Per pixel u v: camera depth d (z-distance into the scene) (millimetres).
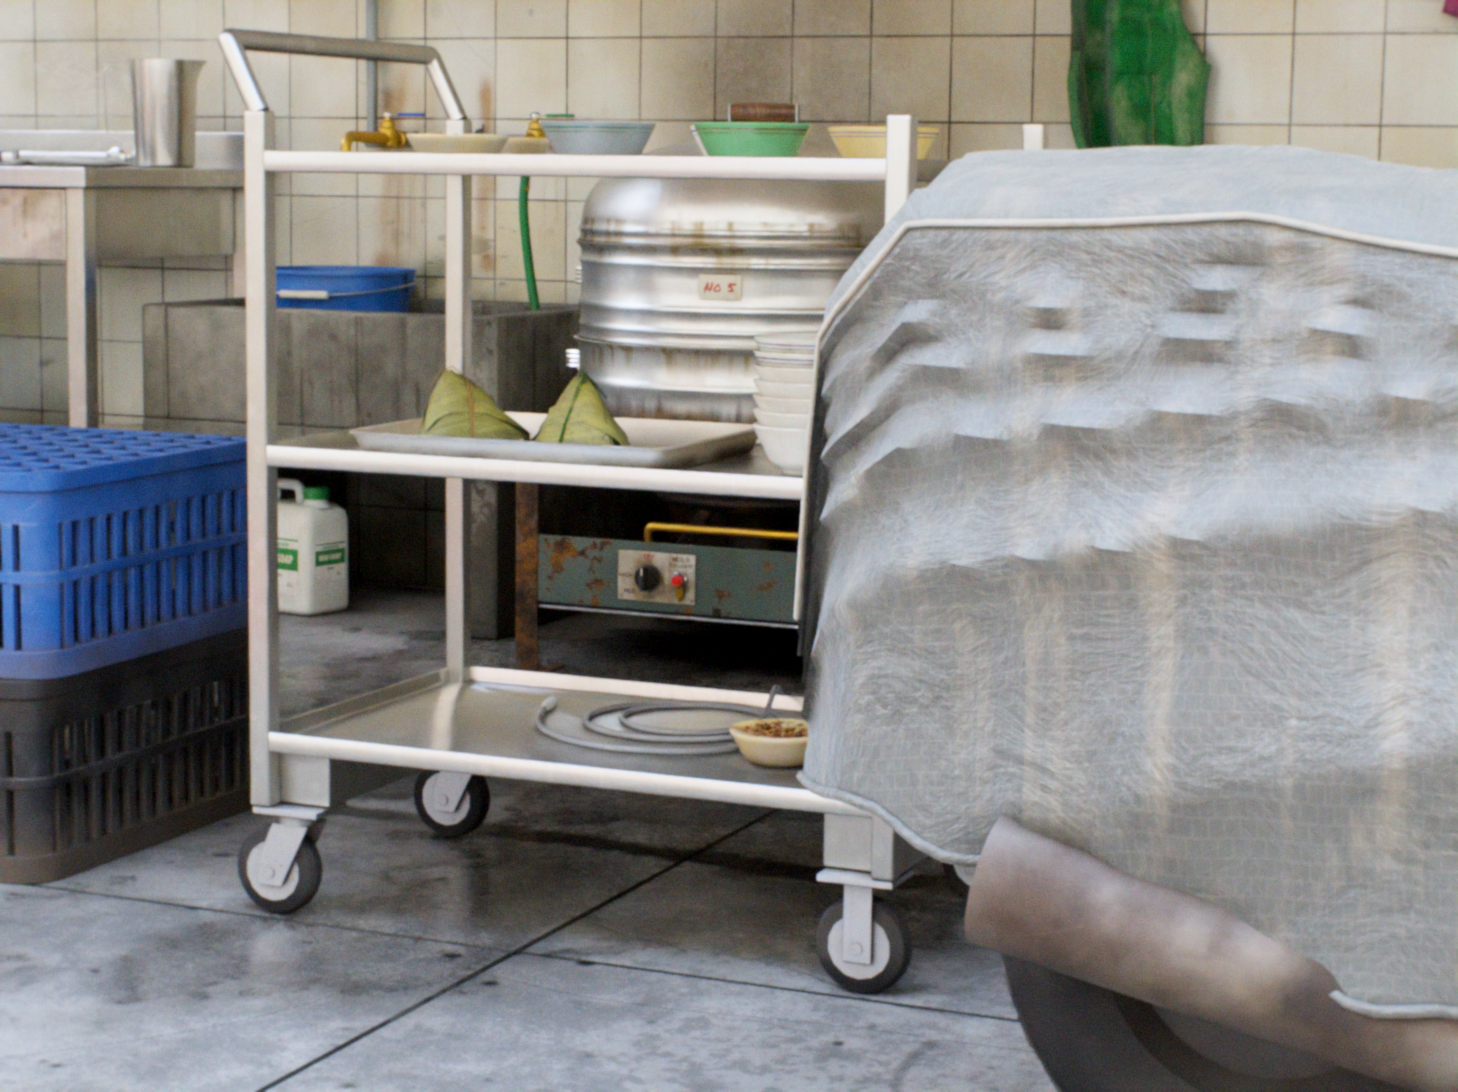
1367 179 1940
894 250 2055
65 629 3148
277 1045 2595
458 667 3391
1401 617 1860
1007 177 2068
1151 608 1941
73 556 3634
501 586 4813
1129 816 1964
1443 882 1872
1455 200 1899
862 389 2097
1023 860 2012
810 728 2253
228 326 4912
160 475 3306
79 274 4918
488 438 3014
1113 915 1982
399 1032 2639
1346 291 1889
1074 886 1995
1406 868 1878
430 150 2883
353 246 5392
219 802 3468
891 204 2643
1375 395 1865
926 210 2045
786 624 4349
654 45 5093
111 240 5035
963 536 2028
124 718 3285
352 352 4819
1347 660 1875
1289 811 1905
